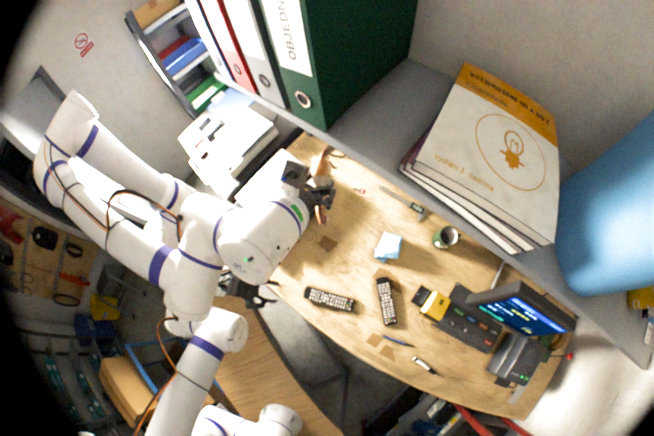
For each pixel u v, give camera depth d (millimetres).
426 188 274
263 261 273
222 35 249
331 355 1203
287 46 198
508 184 207
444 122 242
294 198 392
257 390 567
